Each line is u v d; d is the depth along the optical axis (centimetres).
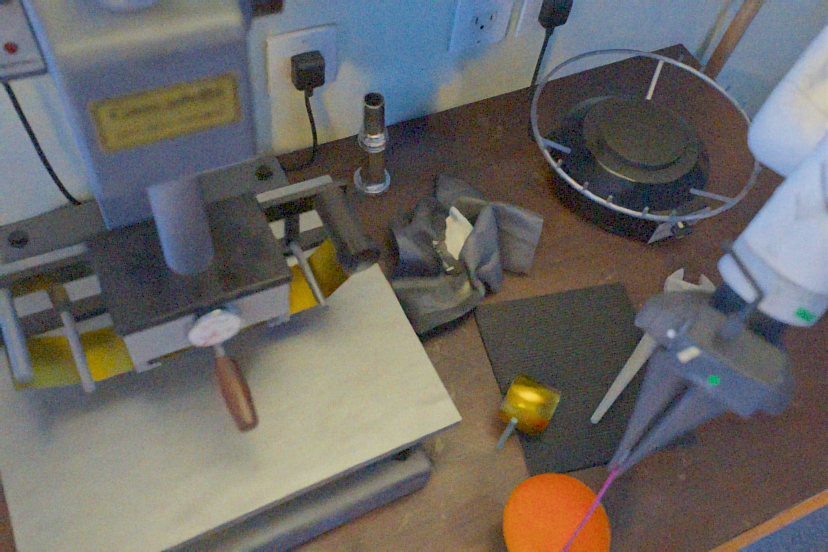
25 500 65.7
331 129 103.2
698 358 53.4
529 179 105.2
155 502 66.7
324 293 74.0
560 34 109.2
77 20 40.2
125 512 66.0
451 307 89.2
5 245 84.2
